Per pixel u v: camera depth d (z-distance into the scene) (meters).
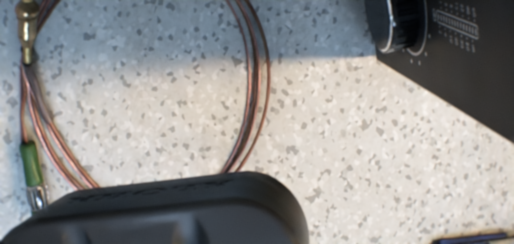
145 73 0.382
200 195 0.125
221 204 0.120
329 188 0.412
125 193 0.137
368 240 0.422
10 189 0.379
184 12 0.380
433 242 0.431
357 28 0.399
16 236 0.122
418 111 0.414
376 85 0.407
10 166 0.377
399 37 0.334
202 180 0.139
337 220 0.416
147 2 0.376
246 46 0.388
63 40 0.371
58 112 0.377
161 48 0.381
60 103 0.376
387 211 0.421
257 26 0.389
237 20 0.385
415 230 0.427
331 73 0.401
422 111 0.415
